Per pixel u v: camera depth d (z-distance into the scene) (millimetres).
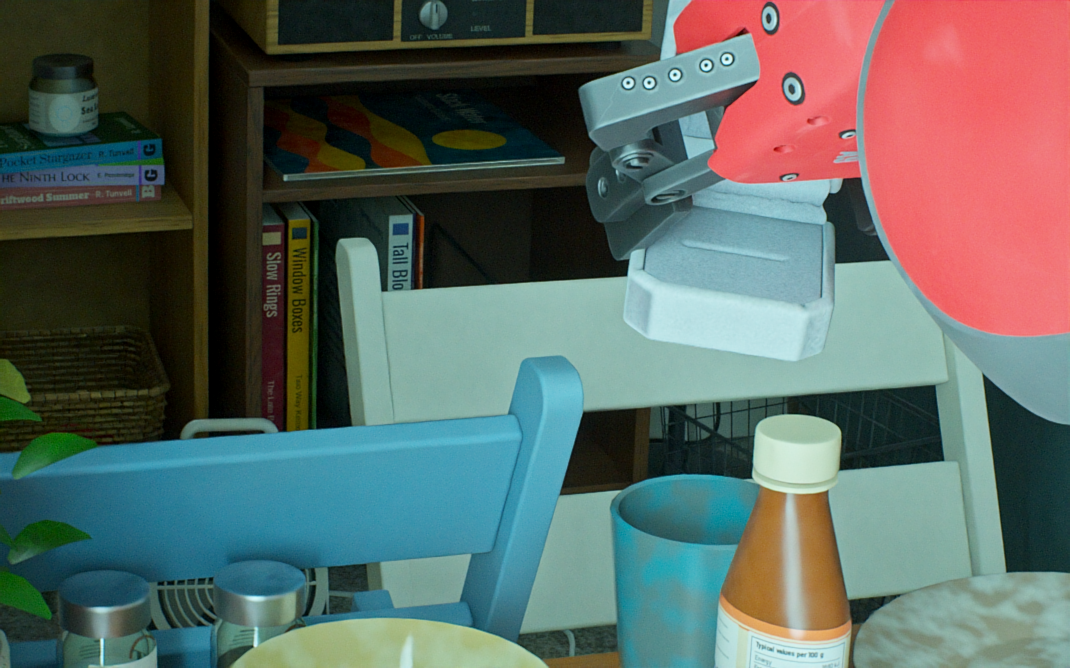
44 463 995
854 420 3175
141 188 2987
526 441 1152
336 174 2899
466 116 3128
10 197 2941
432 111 3144
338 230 3154
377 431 1139
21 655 1184
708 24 673
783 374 1692
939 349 1725
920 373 1719
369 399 1604
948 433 1732
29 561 1129
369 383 1605
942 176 446
